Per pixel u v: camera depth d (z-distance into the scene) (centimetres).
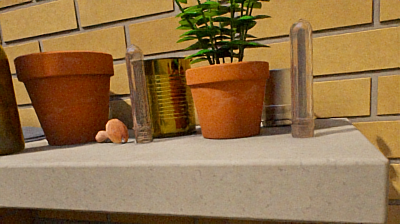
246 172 29.5
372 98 55.0
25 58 47.6
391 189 56.8
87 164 35.4
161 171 32.4
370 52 53.3
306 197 28.2
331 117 57.6
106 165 34.5
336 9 53.6
